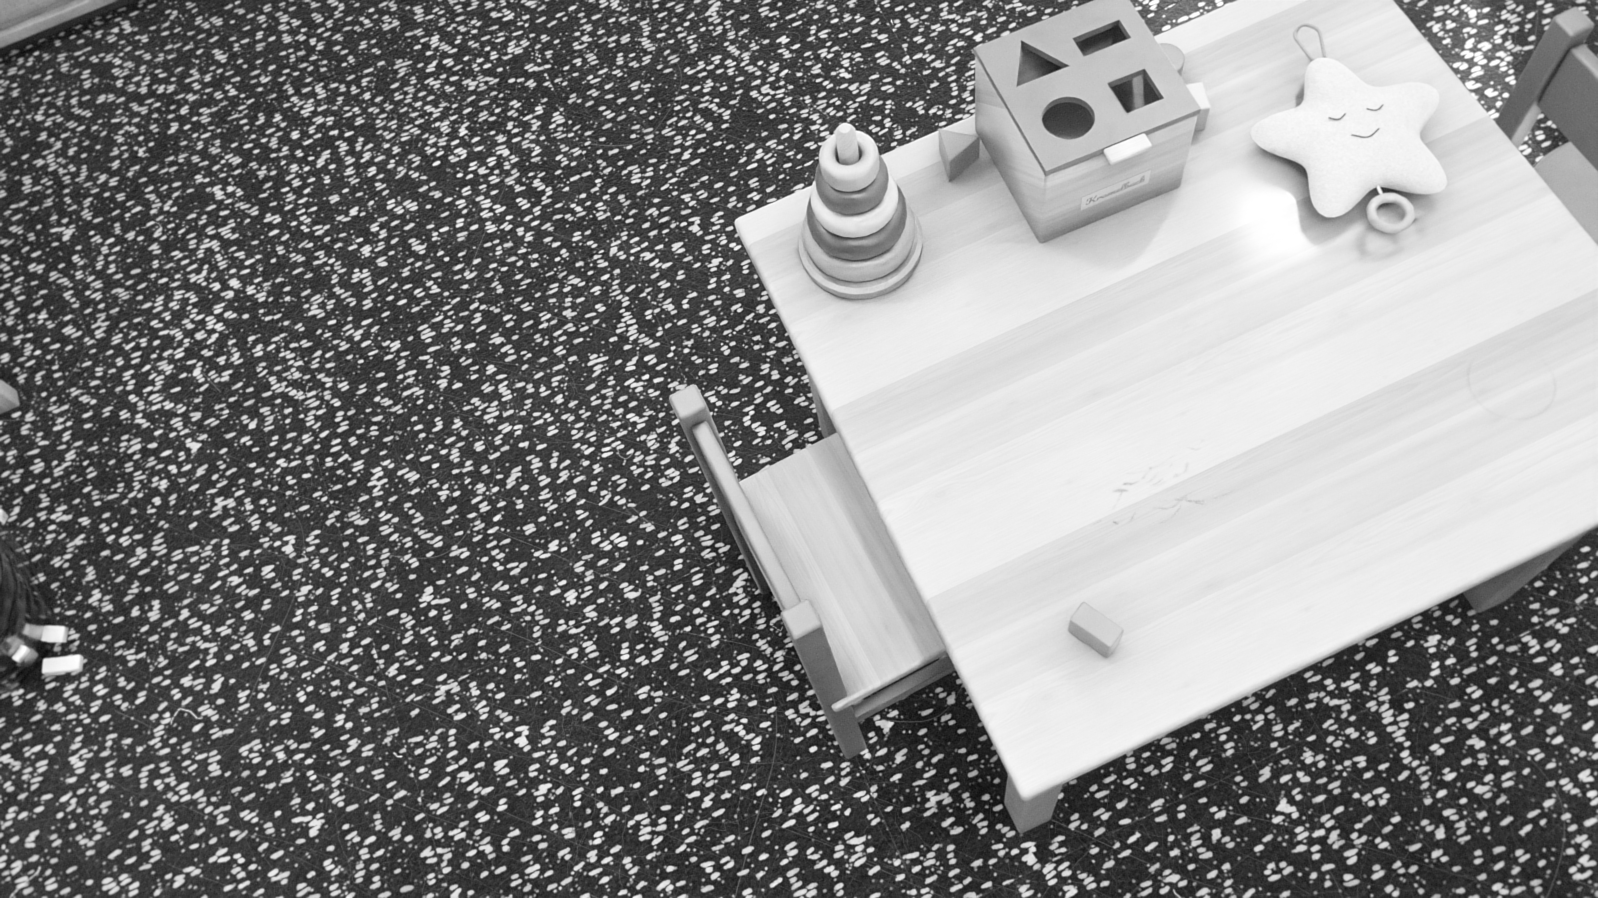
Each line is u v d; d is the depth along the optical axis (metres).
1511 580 1.512
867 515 1.455
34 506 1.888
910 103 2.007
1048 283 1.296
